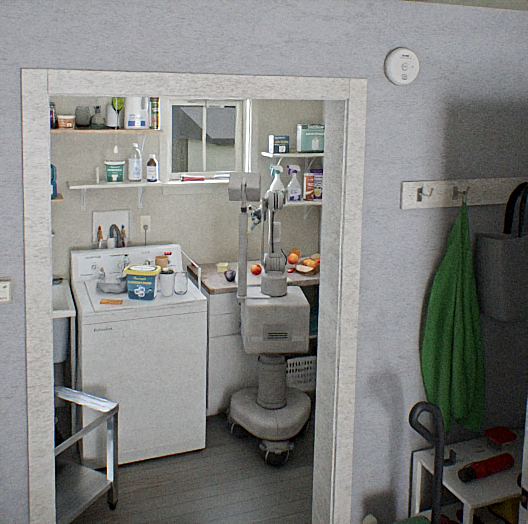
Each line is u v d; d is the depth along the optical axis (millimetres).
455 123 2265
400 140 2189
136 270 3369
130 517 2983
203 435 3521
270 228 3516
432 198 2242
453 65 2235
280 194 3529
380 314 2237
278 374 3513
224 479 3290
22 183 1756
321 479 2313
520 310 2272
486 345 2430
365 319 2216
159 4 1839
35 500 1849
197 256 4249
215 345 3795
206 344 3470
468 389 2234
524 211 2310
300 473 3354
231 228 4316
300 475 3337
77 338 3477
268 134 4340
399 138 2186
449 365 2240
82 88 1771
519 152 2386
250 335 3379
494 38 2287
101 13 1784
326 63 2054
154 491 3180
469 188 2200
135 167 3850
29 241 1764
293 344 3406
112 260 3818
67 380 3922
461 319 2212
